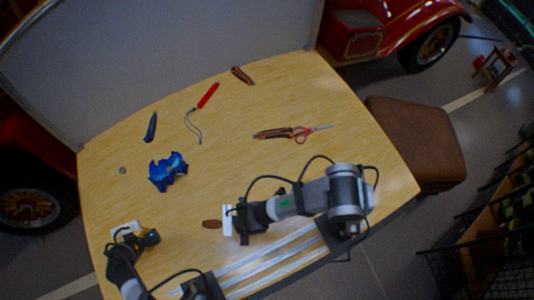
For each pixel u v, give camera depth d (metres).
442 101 2.085
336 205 0.373
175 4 0.576
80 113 0.721
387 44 1.509
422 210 1.642
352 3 1.275
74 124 0.741
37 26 0.287
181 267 0.729
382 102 1.318
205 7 0.648
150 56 0.722
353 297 1.422
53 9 0.289
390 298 1.415
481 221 1.147
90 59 0.558
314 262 0.756
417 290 1.428
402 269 1.486
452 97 2.136
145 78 0.803
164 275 0.716
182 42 0.747
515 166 1.335
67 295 1.276
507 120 2.176
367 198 0.415
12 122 0.537
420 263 1.499
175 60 0.810
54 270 1.331
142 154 0.863
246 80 0.975
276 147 0.887
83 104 0.697
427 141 1.233
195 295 0.503
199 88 0.980
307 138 0.906
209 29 0.753
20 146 0.811
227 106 0.947
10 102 0.554
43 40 0.347
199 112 0.934
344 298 1.420
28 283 1.226
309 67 1.046
